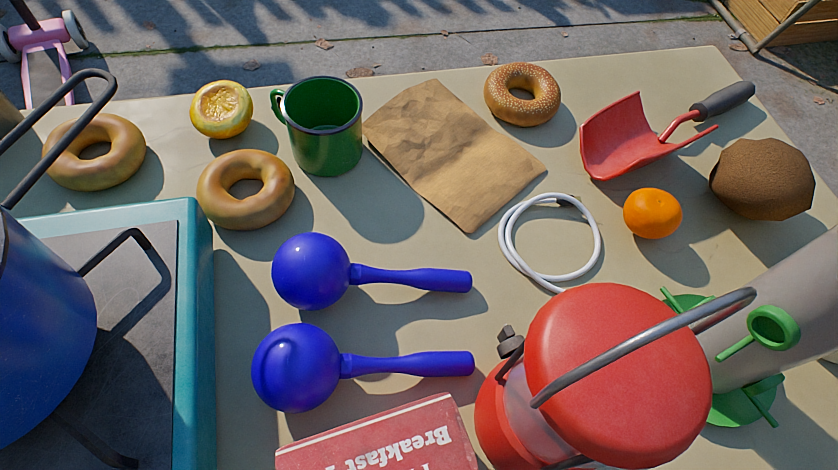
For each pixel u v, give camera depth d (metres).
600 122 0.604
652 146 0.624
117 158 0.516
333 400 0.436
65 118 0.580
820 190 0.614
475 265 0.519
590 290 0.292
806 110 1.789
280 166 0.527
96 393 0.352
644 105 0.671
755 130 0.662
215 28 1.772
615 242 0.549
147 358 0.368
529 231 0.547
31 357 0.276
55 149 0.305
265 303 0.479
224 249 0.506
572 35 1.913
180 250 0.419
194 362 0.374
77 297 0.320
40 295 0.279
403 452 0.347
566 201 0.558
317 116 0.584
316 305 0.439
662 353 0.266
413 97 0.595
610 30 1.950
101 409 0.347
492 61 1.790
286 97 0.518
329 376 0.392
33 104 1.429
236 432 0.416
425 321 0.482
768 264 0.549
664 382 0.257
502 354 0.419
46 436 0.335
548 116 0.615
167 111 0.598
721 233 0.567
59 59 1.535
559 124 0.639
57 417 0.312
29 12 1.514
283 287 0.430
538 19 1.951
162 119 0.591
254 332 0.463
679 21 2.019
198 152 0.569
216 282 0.486
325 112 0.582
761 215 0.528
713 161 0.626
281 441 0.415
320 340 0.398
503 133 0.623
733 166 0.536
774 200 0.509
